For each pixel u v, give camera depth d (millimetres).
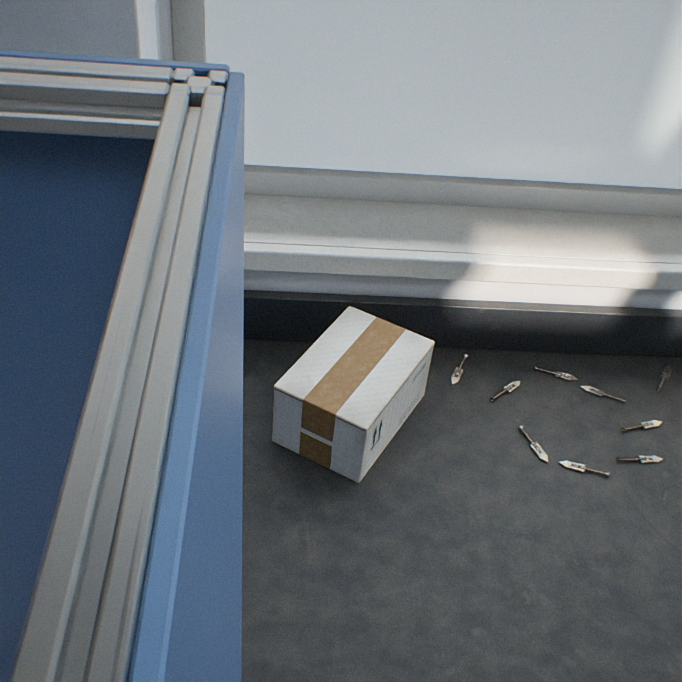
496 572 1023
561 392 1258
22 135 345
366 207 1282
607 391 1267
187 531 184
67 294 398
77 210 369
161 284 239
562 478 1138
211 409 236
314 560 1015
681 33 1163
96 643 156
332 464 1109
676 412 1246
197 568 213
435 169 1289
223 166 279
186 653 194
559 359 1311
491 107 1226
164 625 160
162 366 209
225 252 264
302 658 924
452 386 1249
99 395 201
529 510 1095
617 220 1311
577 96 1219
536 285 1260
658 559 1055
